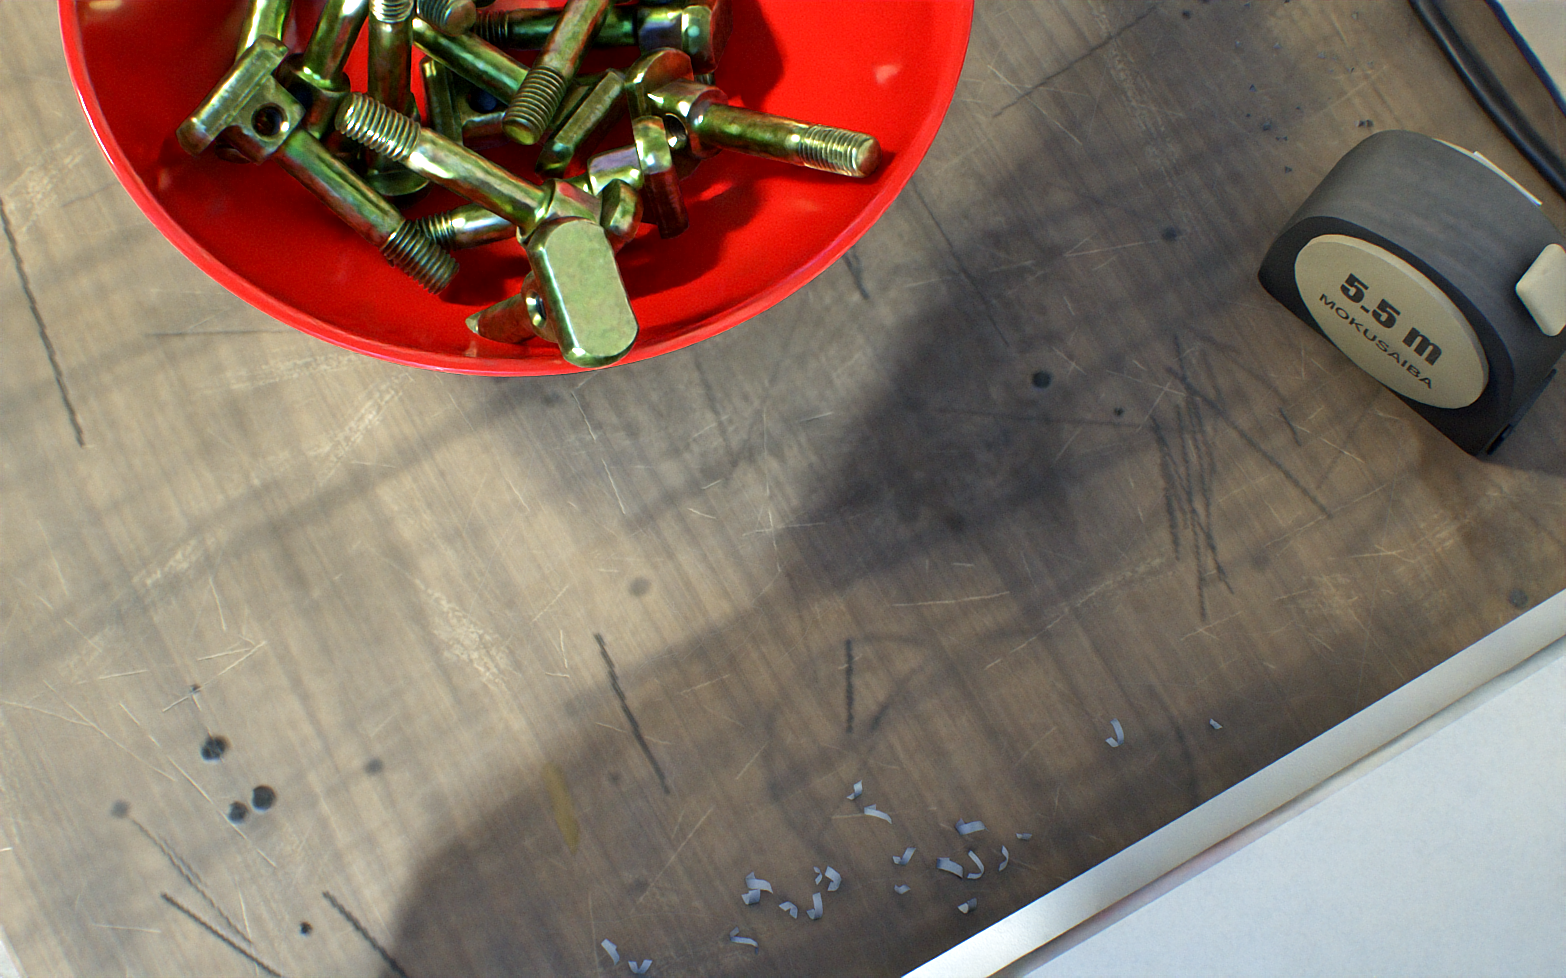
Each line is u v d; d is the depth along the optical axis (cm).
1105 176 74.3
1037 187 74.0
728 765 68.8
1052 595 70.7
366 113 64.5
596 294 62.2
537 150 72.0
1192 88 75.3
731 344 72.1
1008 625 70.4
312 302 65.1
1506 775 58.1
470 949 67.0
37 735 67.6
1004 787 69.2
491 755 68.4
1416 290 67.5
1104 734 69.8
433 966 66.8
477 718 68.7
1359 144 70.4
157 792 67.5
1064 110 74.8
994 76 74.9
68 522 69.3
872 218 65.0
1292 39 76.0
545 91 67.8
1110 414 72.3
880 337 72.4
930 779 69.1
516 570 69.8
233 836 67.3
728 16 72.0
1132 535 71.4
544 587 69.8
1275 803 60.4
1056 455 71.8
